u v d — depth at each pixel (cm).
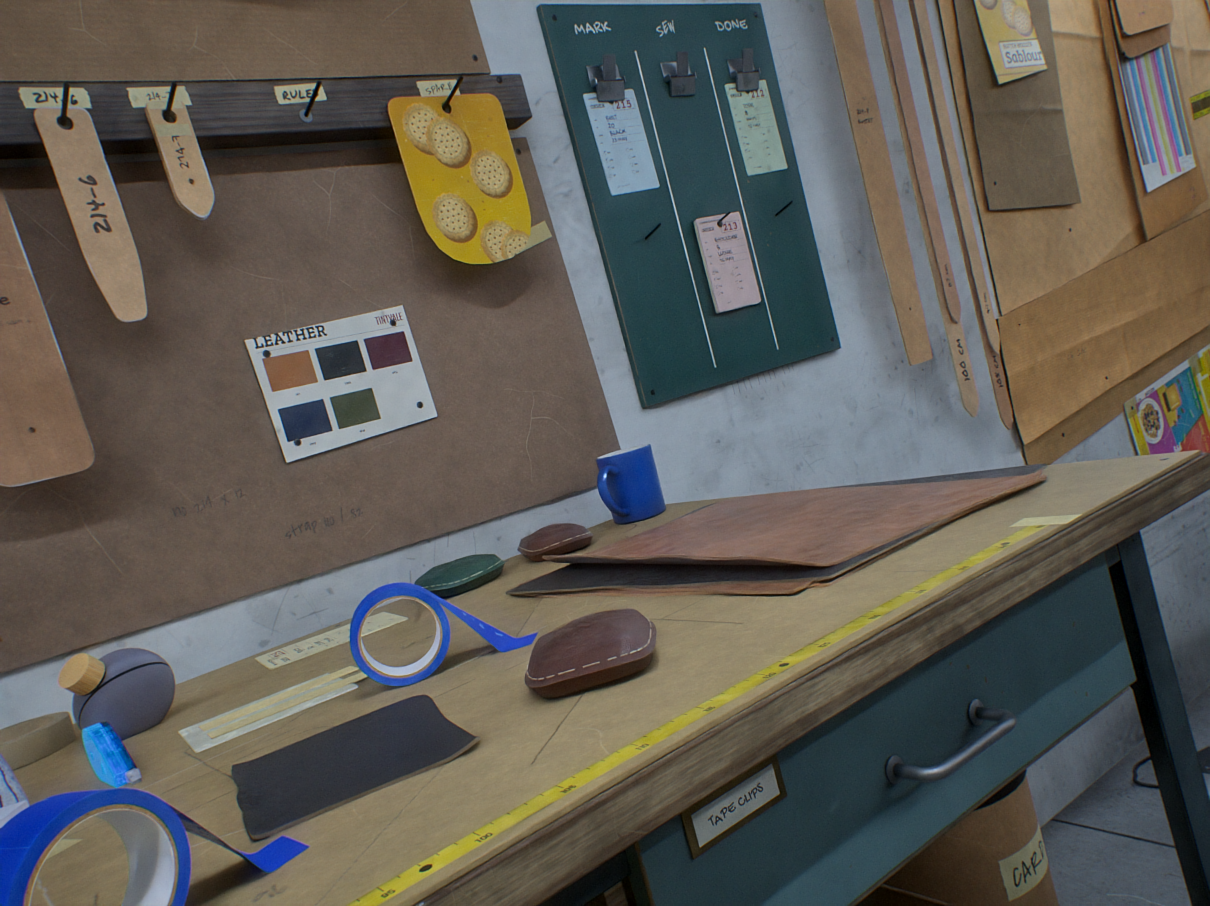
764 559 81.4
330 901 46.2
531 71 148.8
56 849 65.6
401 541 129.9
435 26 139.5
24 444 102.5
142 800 46.5
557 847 48.2
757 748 56.1
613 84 154.3
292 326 124.2
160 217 116.8
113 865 59.6
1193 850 95.3
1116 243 238.9
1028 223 219.7
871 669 62.0
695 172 164.1
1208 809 92.7
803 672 59.2
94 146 108.7
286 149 126.5
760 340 169.5
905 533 82.7
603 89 153.3
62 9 113.4
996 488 90.0
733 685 59.6
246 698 94.2
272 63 125.9
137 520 112.5
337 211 128.9
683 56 161.5
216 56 122.2
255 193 123.1
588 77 153.0
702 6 167.9
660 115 160.7
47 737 94.2
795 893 61.8
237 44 123.7
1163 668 90.9
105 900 54.6
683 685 62.2
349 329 128.0
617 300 152.9
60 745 95.2
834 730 65.1
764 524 103.3
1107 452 231.6
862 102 182.7
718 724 55.1
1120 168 243.1
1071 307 224.2
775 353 171.3
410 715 71.6
